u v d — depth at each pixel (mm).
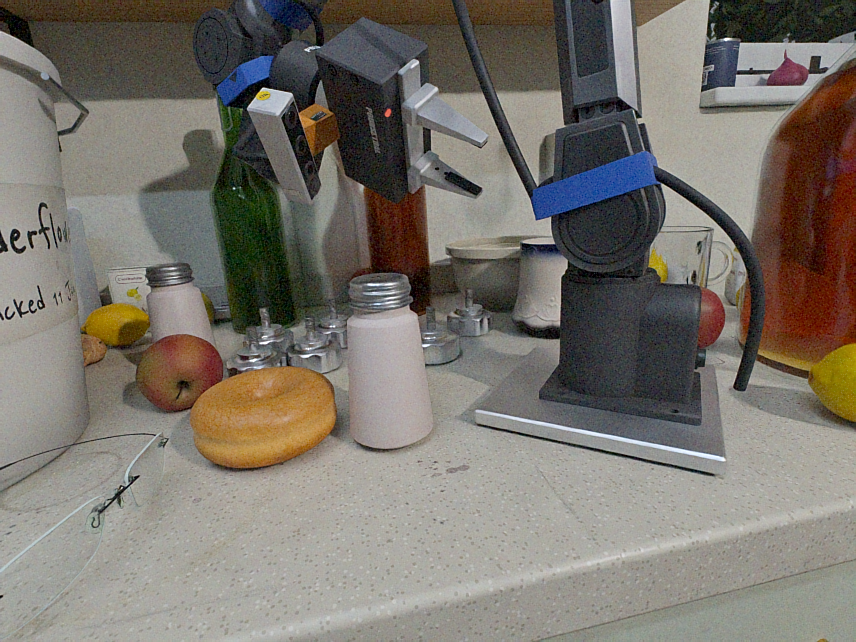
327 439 308
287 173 355
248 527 227
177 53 604
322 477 265
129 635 173
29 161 270
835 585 250
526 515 224
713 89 750
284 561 204
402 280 270
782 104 806
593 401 299
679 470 251
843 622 260
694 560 206
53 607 188
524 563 195
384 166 364
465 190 358
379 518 228
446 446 290
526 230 767
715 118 786
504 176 736
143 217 646
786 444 269
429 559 200
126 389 419
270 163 366
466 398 357
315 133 354
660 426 273
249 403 271
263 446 262
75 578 197
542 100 717
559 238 281
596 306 289
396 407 274
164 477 275
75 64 585
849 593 254
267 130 320
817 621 255
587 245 272
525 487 245
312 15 364
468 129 314
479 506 232
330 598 184
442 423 320
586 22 257
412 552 205
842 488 229
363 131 347
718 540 206
